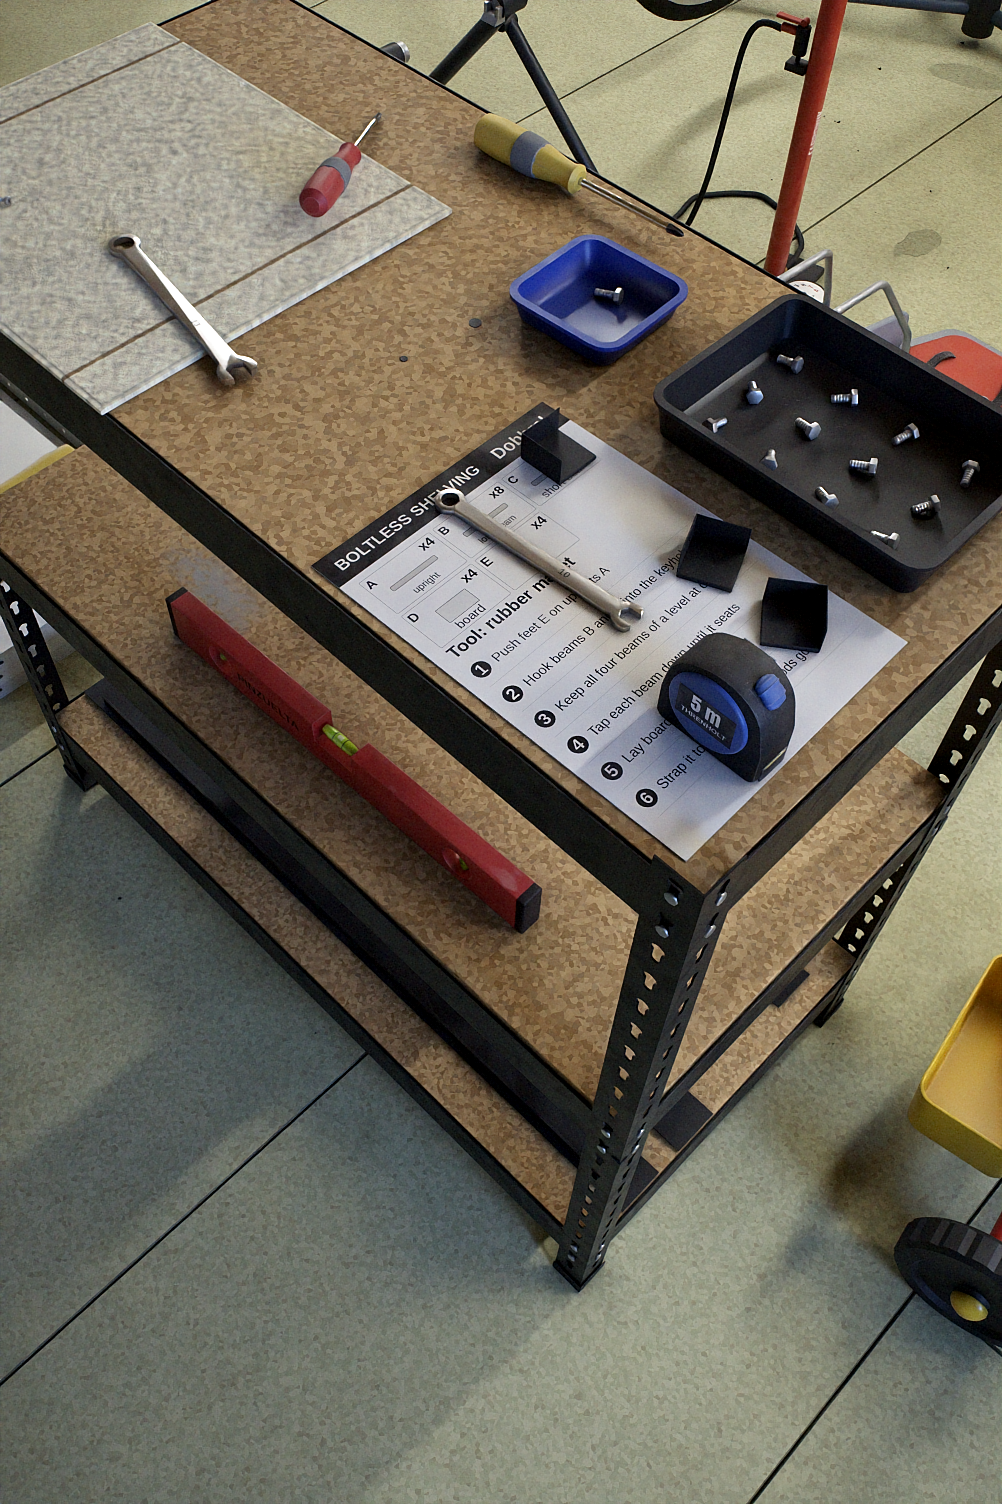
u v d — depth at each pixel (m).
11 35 2.752
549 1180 1.342
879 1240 1.442
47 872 1.668
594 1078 1.039
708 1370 1.366
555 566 0.828
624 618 0.811
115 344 0.936
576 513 0.859
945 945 1.641
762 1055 1.420
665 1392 1.353
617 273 0.984
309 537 0.844
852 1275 1.421
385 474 0.876
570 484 0.874
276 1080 1.526
